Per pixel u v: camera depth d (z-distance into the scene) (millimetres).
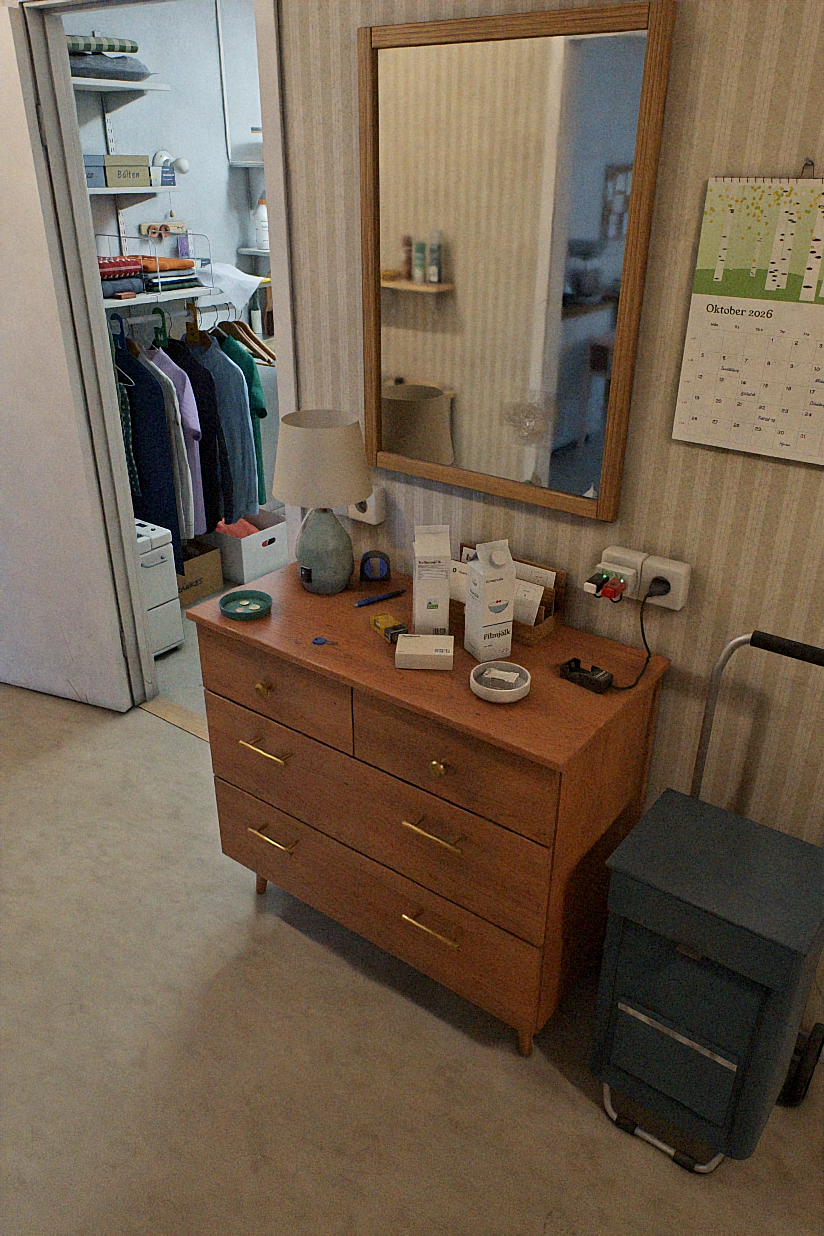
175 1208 1673
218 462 3971
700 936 1511
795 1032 1693
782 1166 1750
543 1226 1649
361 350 2018
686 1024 1618
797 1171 1742
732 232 1467
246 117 3991
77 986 2116
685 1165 1735
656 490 1717
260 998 2088
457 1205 1681
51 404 2687
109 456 2810
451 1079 1908
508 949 1763
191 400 3495
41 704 3196
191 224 3918
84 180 2507
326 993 2101
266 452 4654
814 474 1535
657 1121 1829
